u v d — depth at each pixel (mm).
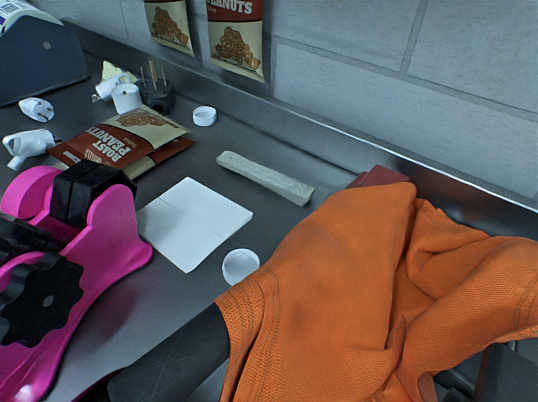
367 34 423
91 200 333
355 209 332
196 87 627
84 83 695
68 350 311
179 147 528
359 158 484
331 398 231
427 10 369
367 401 251
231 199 460
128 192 345
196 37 613
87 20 811
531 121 365
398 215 342
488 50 354
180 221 426
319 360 248
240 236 414
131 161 457
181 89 659
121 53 723
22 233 264
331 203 339
